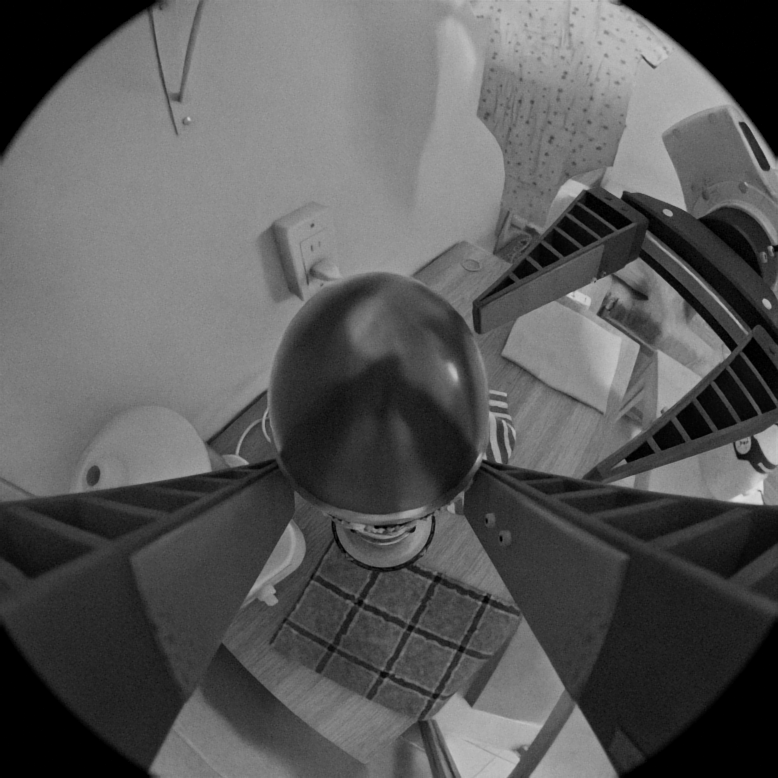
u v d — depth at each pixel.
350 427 0.053
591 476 0.090
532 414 0.514
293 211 0.366
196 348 0.375
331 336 0.052
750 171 0.075
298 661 0.319
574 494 0.051
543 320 0.621
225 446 0.478
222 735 0.245
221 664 0.421
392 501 0.062
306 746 0.338
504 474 0.072
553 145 0.368
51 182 0.133
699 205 0.126
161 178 0.217
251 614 0.351
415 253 0.656
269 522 0.071
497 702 0.606
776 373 0.071
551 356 0.572
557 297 0.140
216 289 0.350
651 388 0.558
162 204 0.235
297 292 0.434
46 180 0.128
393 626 0.345
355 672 0.315
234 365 0.448
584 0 0.154
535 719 0.561
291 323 0.063
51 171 0.127
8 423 0.187
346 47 0.243
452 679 0.308
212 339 0.388
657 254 0.126
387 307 0.053
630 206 0.125
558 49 0.242
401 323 0.052
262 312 0.434
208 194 0.268
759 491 0.383
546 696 0.599
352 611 0.350
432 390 0.053
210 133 0.223
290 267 0.399
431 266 0.705
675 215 0.113
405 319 0.053
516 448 0.483
